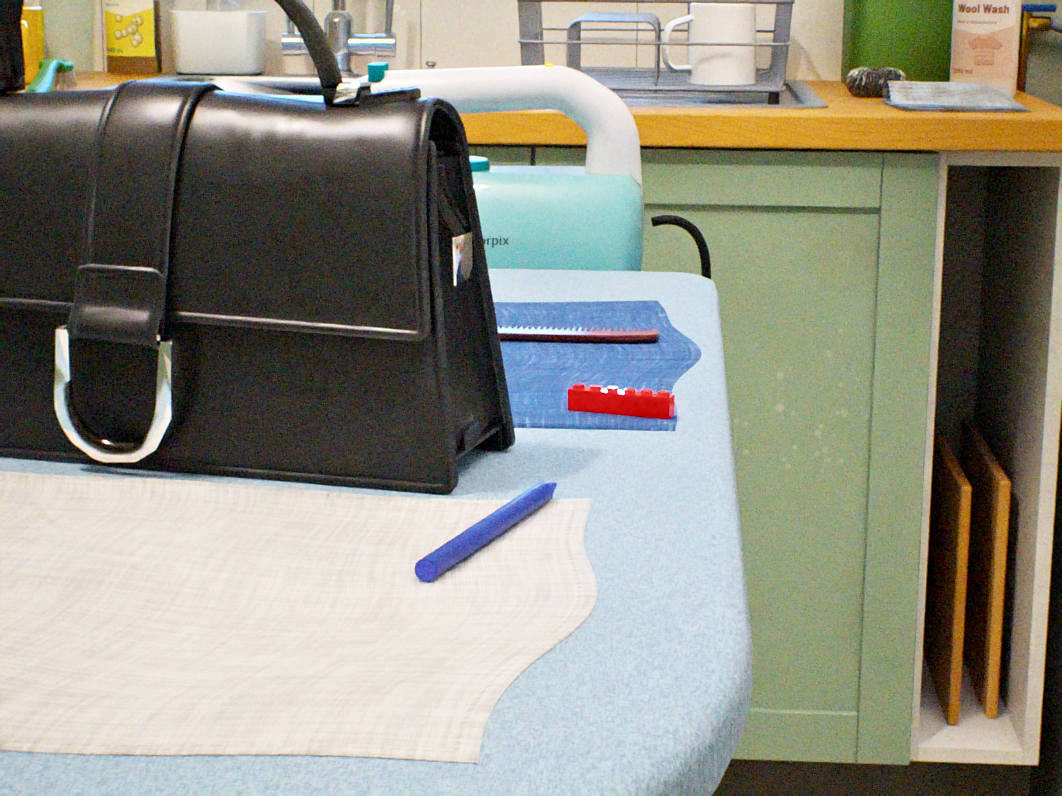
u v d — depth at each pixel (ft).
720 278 7.543
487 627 2.043
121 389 2.649
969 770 8.071
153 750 1.723
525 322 3.721
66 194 2.631
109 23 9.115
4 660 1.937
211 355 2.609
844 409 7.613
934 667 8.560
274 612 2.084
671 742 1.768
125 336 2.577
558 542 2.339
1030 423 7.901
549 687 1.883
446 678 1.899
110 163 2.607
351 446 2.568
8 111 2.683
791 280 7.525
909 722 7.826
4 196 2.655
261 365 2.590
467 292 2.694
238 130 2.582
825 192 7.422
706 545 2.338
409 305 2.504
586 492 2.562
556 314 3.806
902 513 7.655
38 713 1.804
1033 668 7.814
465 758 1.712
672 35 9.250
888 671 7.789
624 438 2.848
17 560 2.253
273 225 2.551
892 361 7.536
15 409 2.697
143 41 9.095
